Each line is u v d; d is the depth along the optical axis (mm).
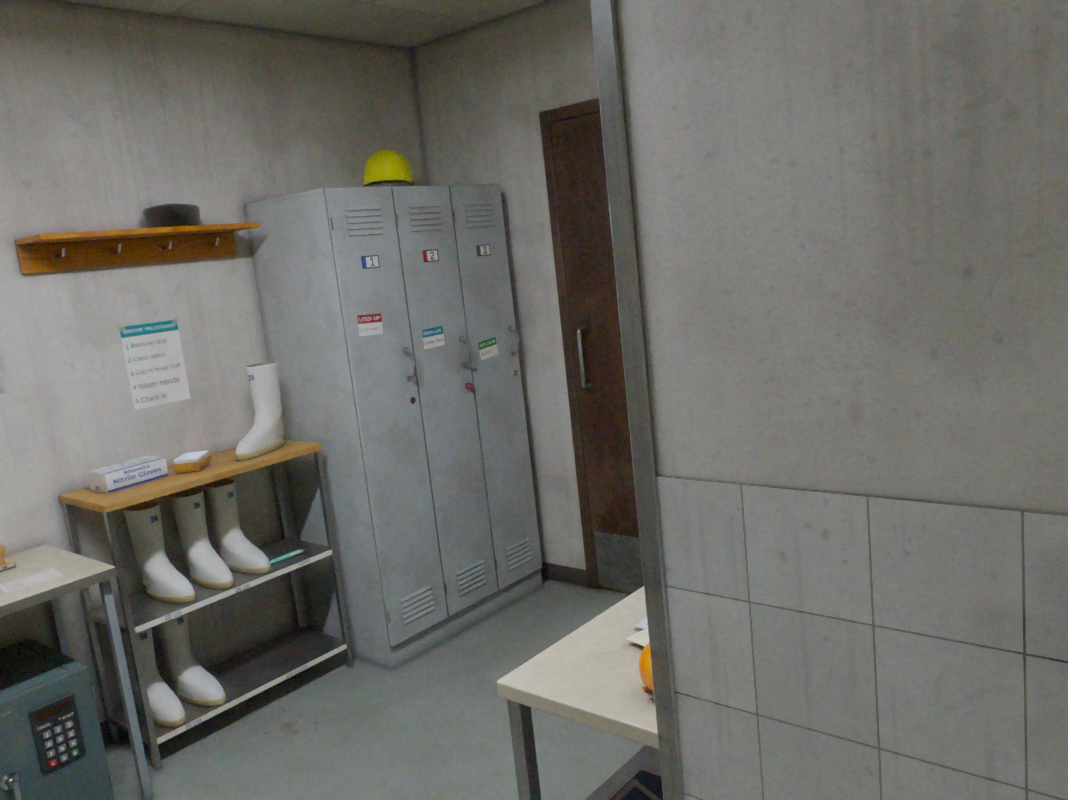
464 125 3870
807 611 1032
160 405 3140
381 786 2602
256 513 3447
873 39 865
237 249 3354
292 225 3195
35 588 2417
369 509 3237
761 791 1125
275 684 3331
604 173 3455
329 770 2715
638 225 1079
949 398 886
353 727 2955
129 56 3023
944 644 936
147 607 2921
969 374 870
